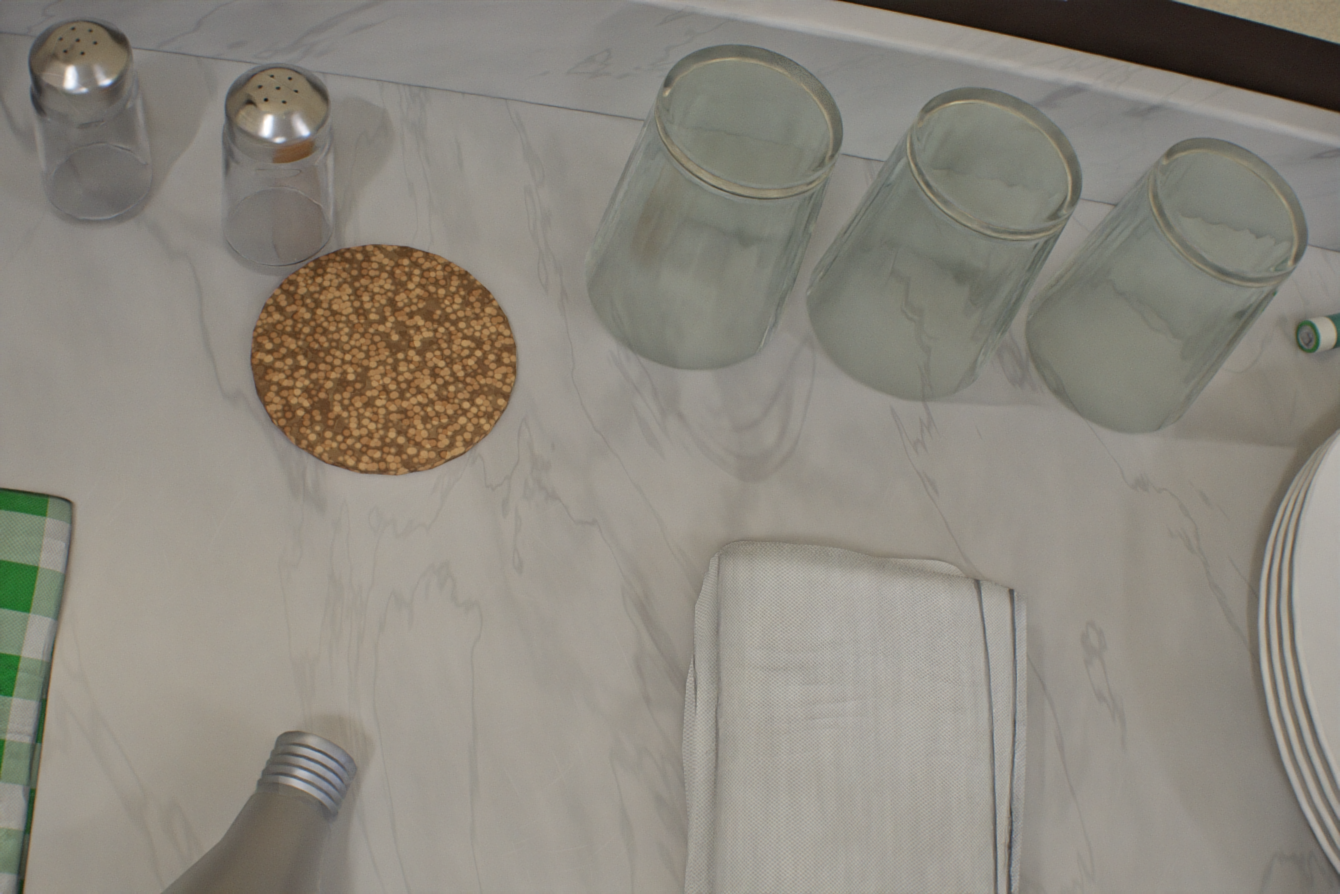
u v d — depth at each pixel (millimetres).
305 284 545
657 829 483
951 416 581
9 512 482
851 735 477
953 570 534
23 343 516
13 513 482
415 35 577
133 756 458
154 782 456
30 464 496
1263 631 537
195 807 455
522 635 504
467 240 574
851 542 546
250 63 594
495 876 465
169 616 482
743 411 563
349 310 543
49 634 467
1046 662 539
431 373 538
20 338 517
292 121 488
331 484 516
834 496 554
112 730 461
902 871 462
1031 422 587
